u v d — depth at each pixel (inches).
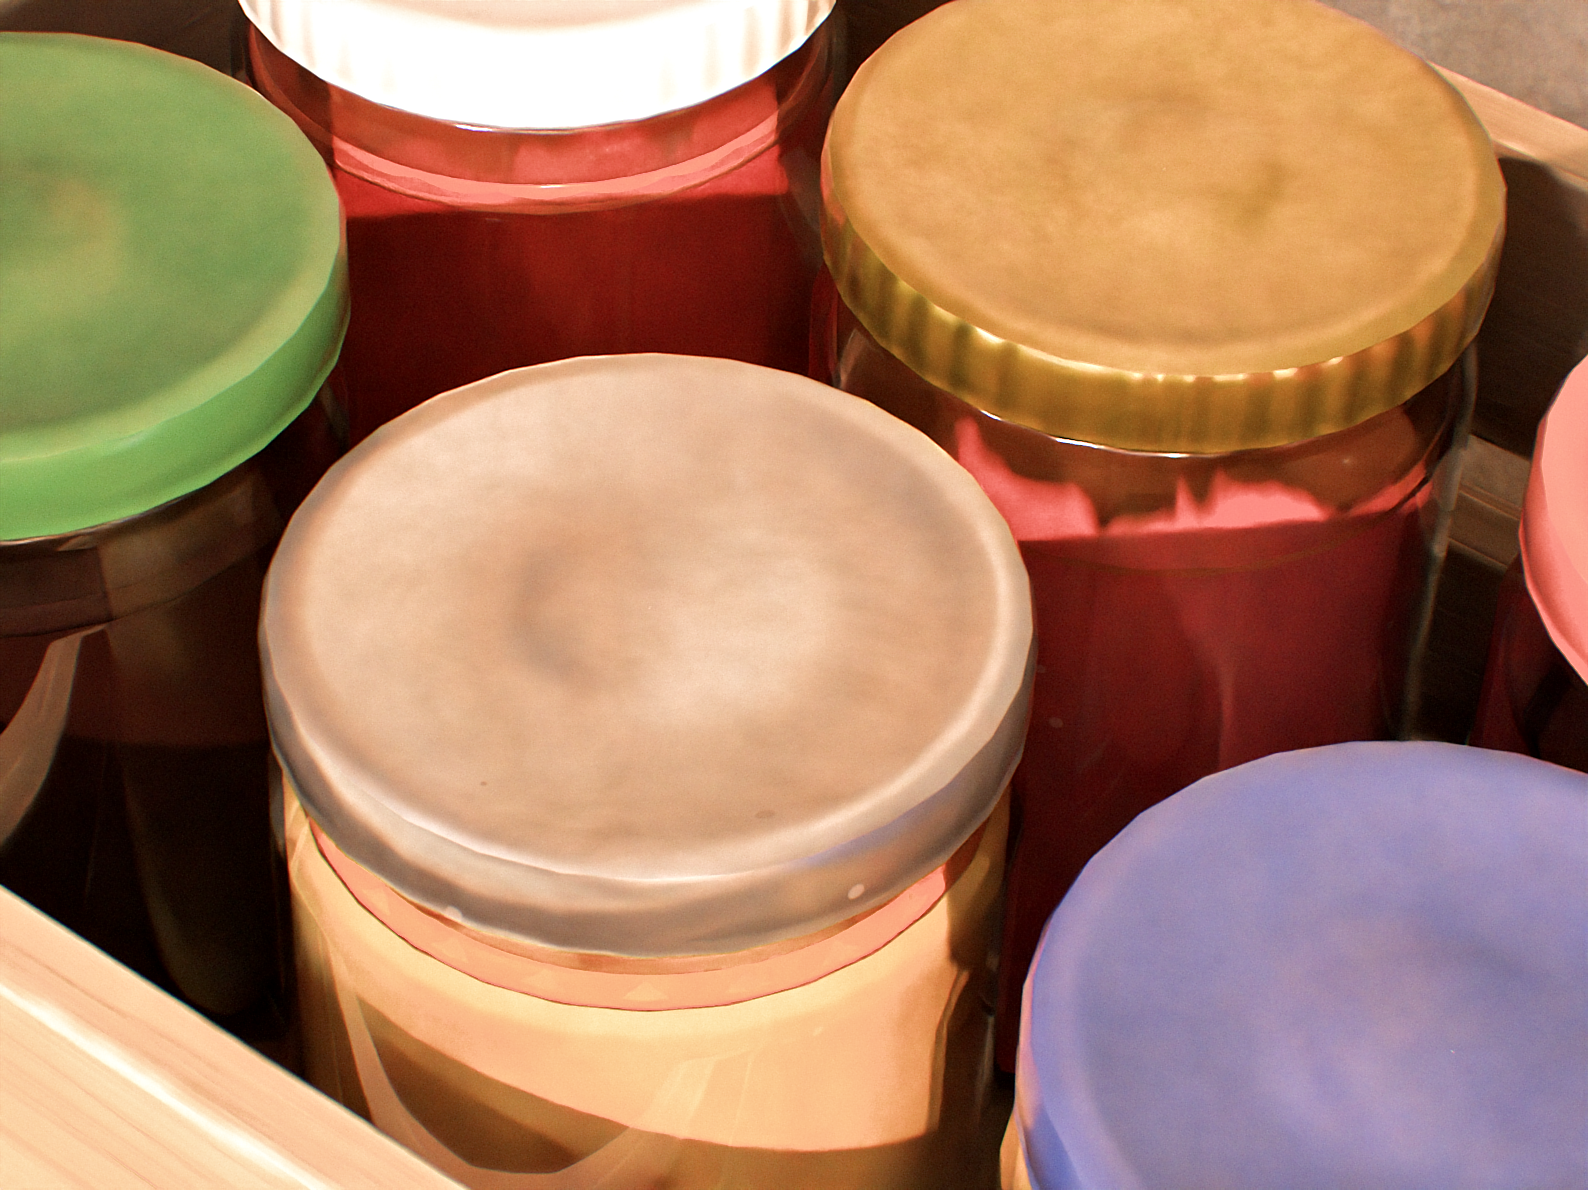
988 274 15.56
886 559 14.36
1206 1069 12.68
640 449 14.76
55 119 16.11
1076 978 12.87
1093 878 13.18
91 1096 13.76
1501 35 22.04
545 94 16.61
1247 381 15.15
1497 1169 12.45
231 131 16.05
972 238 15.73
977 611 14.12
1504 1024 12.87
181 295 15.32
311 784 13.67
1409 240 15.80
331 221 15.61
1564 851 13.41
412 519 14.43
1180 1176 12.35
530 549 14.37
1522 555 14.96
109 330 15.16
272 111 16.10
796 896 13.32
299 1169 13.19
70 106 16.17
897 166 16.04
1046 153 16.18
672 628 14.09
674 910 13.23
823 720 13.76
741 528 14.49
